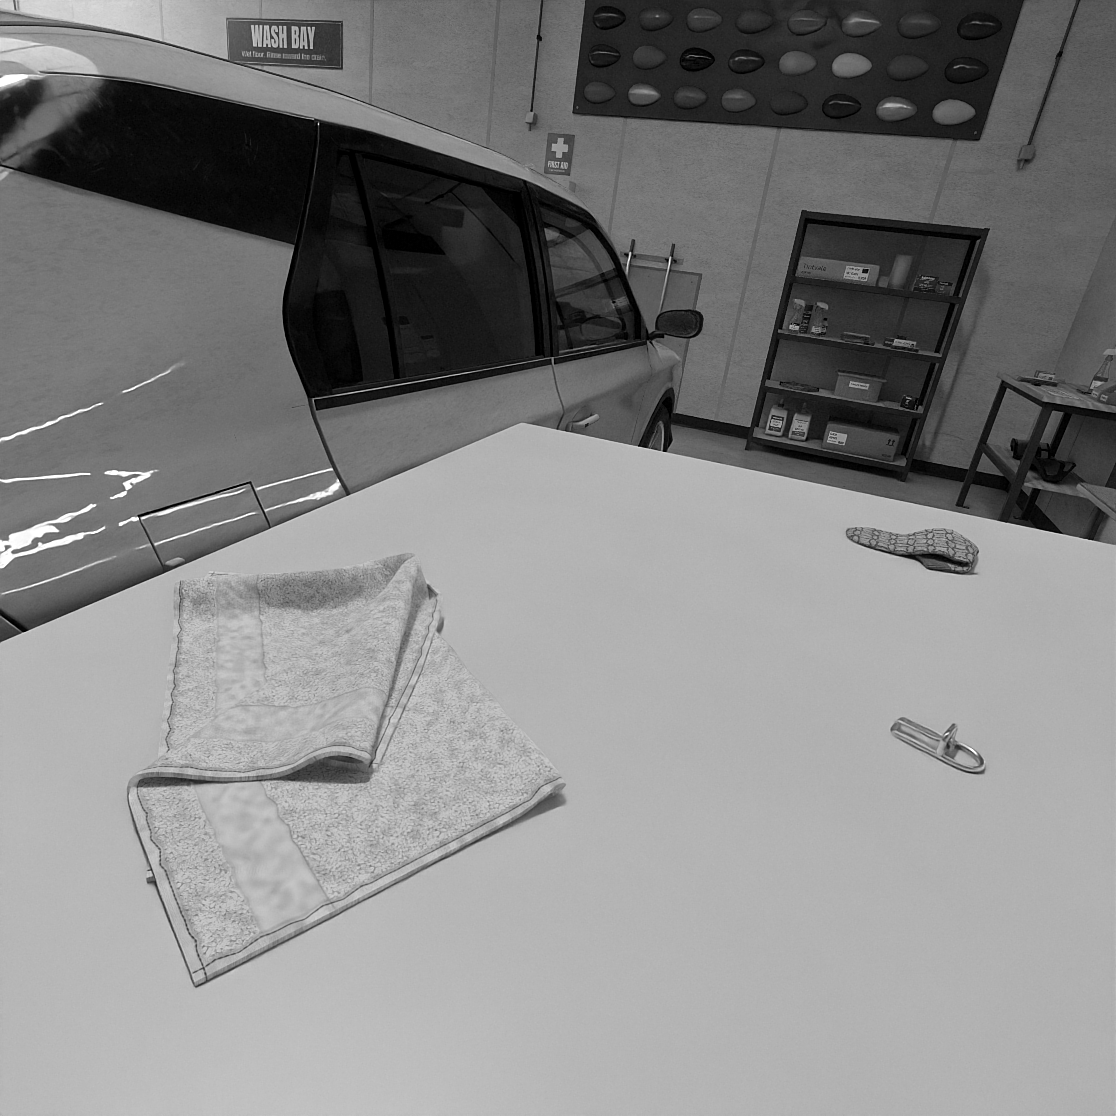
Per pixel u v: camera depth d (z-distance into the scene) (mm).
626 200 5780
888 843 466
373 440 1201
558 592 753
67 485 747
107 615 604
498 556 822
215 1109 281
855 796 505
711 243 5651
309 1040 309
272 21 6382
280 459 1013
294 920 358
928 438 5534
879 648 724
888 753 558
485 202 1733
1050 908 431
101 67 820
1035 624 831
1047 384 4047
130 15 6893
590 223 2257
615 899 398
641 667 633
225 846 390
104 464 785
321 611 644
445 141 1493
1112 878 461
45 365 738
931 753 561
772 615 766
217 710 501
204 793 424
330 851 397
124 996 317
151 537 820
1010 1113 317
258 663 560
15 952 329
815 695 625
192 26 6691
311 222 1063
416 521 892
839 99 4984
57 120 765
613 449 1365
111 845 390
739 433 6051
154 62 881
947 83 4775
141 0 6798
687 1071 317
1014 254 4960
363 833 411
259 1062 299
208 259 914
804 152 5221
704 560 890
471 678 557
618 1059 318
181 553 848
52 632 571
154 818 402
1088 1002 374
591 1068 313
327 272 3361
